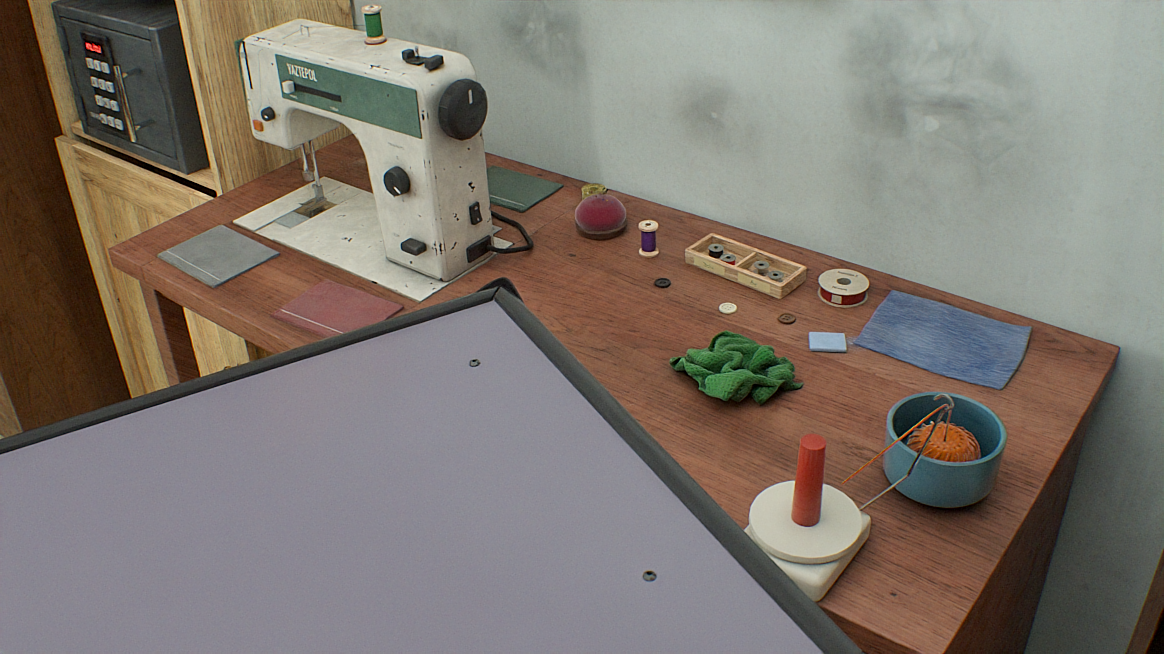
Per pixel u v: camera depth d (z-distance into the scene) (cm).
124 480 62.9
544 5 156.5
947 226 131.5
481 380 70.2
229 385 70.9
